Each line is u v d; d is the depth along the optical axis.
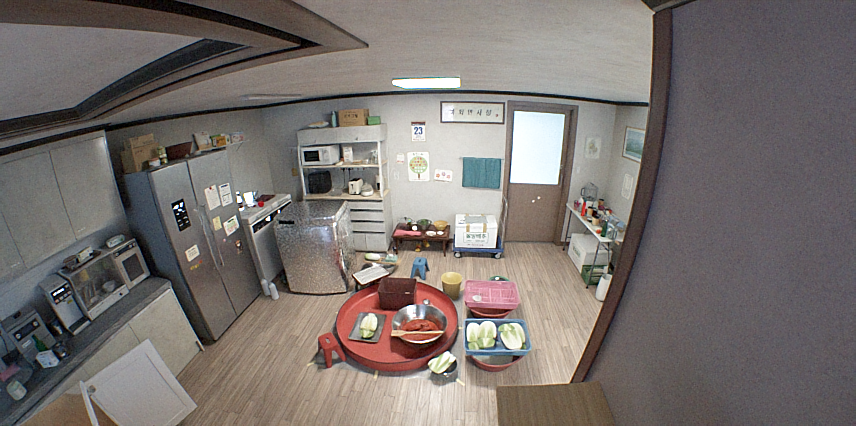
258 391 1.839
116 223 1.706
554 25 0.578
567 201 3.856
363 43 0.789
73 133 1.063
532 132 3.683
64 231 1.059
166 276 1.972
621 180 3.246
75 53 0.313
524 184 3.965
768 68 0.136
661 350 0.306
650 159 0.357
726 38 0.179
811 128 0.104
